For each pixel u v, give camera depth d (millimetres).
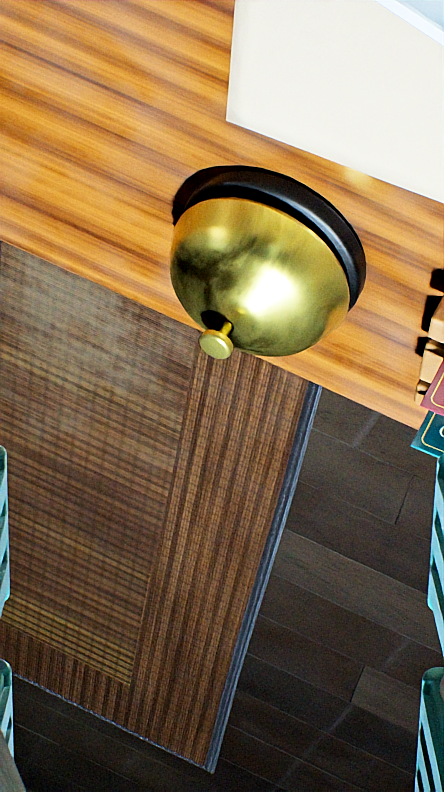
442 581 226
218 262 870
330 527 2807
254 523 2873
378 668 3028
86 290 2638
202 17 830
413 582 2817
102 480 2967
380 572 2837
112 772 3713
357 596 2906
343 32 801
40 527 3150
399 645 2954
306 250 866
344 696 3134
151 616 3205
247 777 3487
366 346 941
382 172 849
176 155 900
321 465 2706
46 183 956
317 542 2849
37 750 3787
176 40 847
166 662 3296
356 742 3226
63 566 3210
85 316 2682
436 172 836
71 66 887
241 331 882
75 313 2687
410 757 3185
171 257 895
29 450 2995
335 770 3327
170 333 2627
